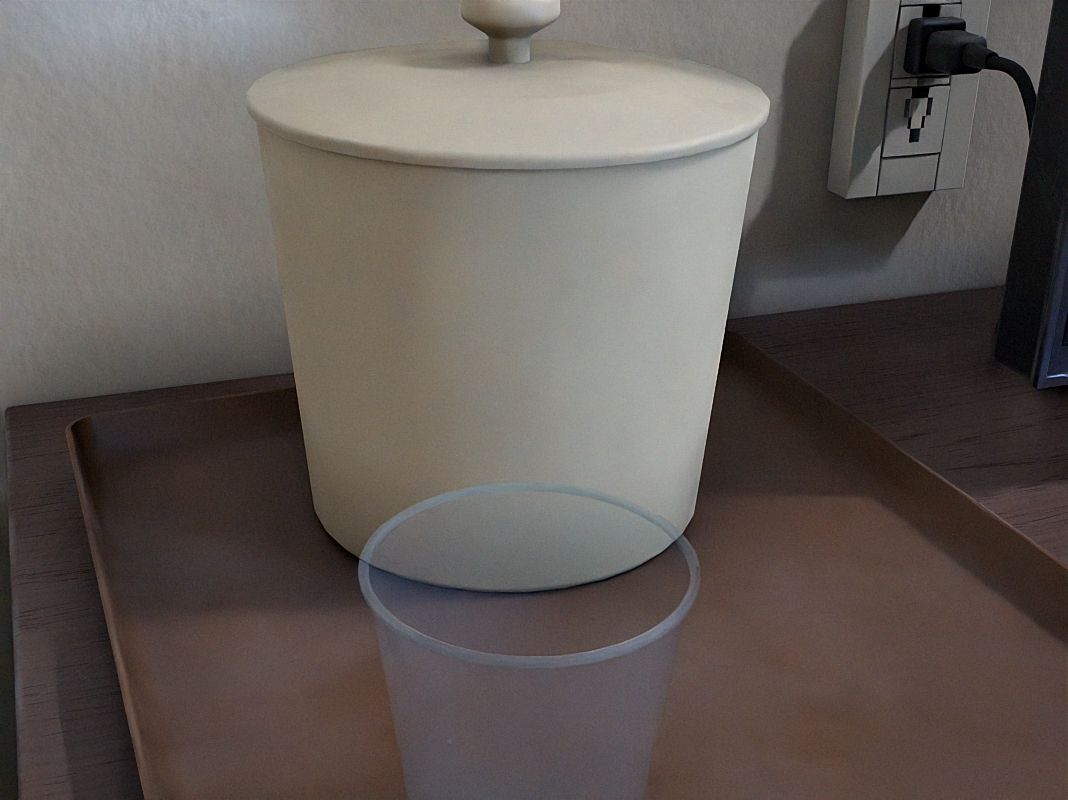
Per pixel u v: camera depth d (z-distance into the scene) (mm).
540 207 396
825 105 686
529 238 401
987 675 429
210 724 401
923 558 493
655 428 453
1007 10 700
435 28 603
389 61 462
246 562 482
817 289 729
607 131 402
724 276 454
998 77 715
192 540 495
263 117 425
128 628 438
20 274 584
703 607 461
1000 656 439
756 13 653
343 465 465
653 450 457
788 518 517
